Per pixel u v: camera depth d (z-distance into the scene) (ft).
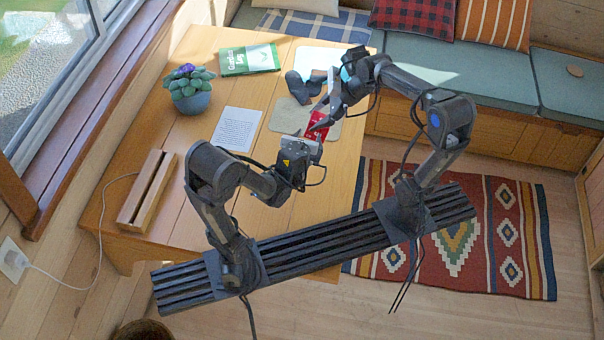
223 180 2.607
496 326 6.080
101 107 4.107
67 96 4.079
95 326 4.743
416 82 3.223
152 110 5.006
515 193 7.453
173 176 4.470
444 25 7.206
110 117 4.432
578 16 7.313
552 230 7.034
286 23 7.510
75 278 4.222
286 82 5.301
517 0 6.968
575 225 7.092
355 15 7.711
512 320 6.128
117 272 5.134
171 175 4.476
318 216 4.235
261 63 5.434
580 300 6.282
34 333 3.607
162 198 4.312
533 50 7.433
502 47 7.358
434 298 6.347
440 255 6.747
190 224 4.150
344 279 6.515
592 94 6.827
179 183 4.421
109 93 4.220
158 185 4.256
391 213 4.105
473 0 7.096
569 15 7.352
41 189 3.540
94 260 4.558
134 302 5.730
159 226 4.128
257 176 3.072
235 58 5.484
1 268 3.080
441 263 6.667
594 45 7.651
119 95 4.275
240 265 3.556
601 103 6.690
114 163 4.551
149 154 4.477
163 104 5.064
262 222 4.183
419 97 3.077
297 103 5.091
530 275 6.538
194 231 4.108
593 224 6.483
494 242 6.885
